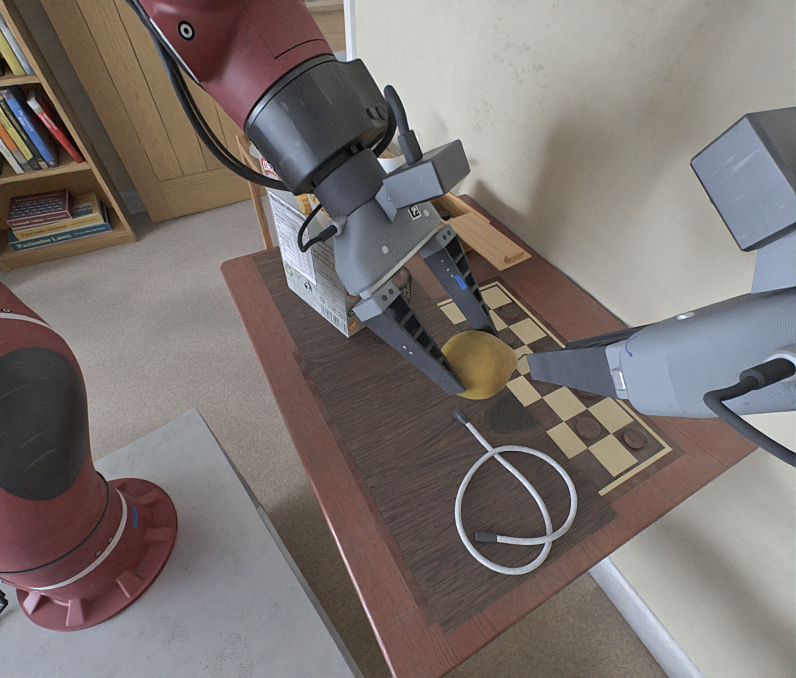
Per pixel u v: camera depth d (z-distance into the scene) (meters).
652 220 0.653
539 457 0.584
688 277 0.635
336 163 0.280
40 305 1.762
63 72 1.729
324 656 0.541
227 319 1.742
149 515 0.630
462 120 0.966
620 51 0.607
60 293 1.812
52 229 1.869
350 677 0.528
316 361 0.683
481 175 0.977
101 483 0.514
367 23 1.178
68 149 1.698
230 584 0.590
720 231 0.575
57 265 1.931
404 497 0.542
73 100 1.802
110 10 1.560
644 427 0.622
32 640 0.545
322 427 0.607
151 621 0.560
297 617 0.567
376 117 0.289
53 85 1.603
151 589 0.584
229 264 0.839
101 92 1.701
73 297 1.799
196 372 1.561
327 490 0.547
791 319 0.132
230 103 0.265
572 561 0.500
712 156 0.149
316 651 0.544
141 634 0.551
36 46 1.595
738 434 0.620
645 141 0.619
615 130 0.653
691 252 0.618
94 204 1.965
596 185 0.717
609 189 0.698
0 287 0.473
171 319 1.732
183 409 1.456
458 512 0.525
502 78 0.816
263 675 0.527
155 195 2.065
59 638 0.547
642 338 0.161
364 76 0.297
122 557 0.561
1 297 0.448
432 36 0.954
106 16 1.565
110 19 1.576
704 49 0.521
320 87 0.255
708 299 0.621
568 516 0.533
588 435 0.601
